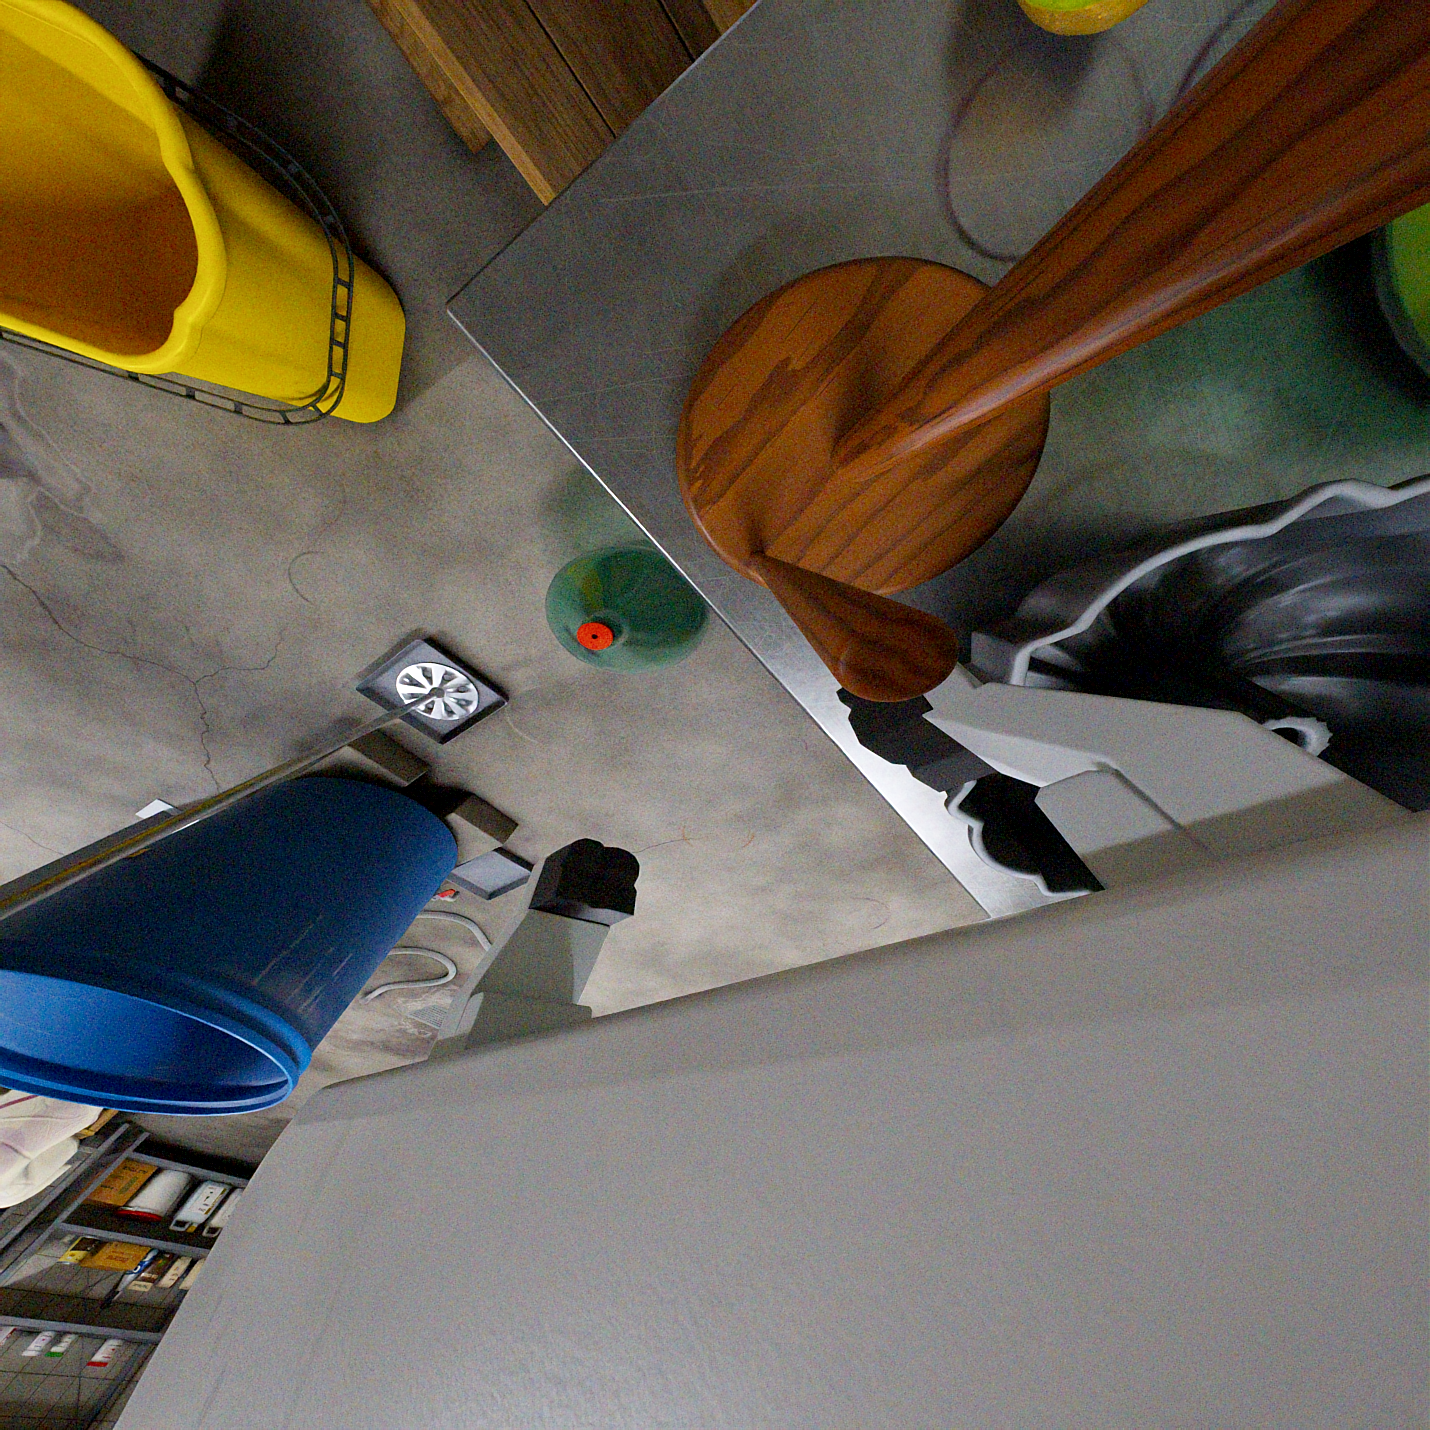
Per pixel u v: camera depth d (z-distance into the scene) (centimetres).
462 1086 5.4
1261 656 27.3
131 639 118.6
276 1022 78.6
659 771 136.7
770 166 17.8
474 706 125.5
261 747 136.5
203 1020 70.4
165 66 67.8
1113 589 16.9
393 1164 5.3
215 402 90.2
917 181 17.9
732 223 18.7
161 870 85.5
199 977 73.3
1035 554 25.1
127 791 147.9
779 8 15.8
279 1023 79.0
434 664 118.9
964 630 27.6
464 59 39.9
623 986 202.7
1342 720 27.3
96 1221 315.1
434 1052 8.0
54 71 50.2
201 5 64.8
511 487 96.7
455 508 99.3
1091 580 19.0
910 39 16.1
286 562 106.7
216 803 69.9
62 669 124.1
